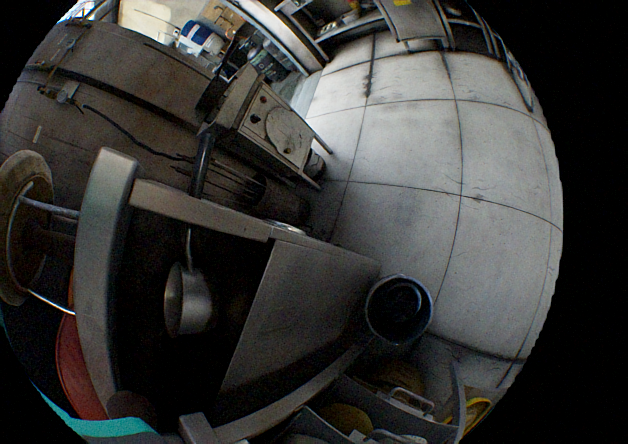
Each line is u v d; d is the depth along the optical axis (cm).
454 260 46.8
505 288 25.3
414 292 51.3
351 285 42.1
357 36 115.6
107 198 8.3
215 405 19.7
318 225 101.6
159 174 80.7
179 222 27.9
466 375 23.4
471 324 32.9
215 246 28.9
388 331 46.0
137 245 23.8
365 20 74.4
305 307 28.6
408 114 73.1
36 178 8.0
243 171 113.3
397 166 74.5
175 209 12.5
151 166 77.1
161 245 26.5
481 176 42.0
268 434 40.7
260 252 20.0
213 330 22.8
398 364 43.3
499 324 21.9
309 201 111.7
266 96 68.9
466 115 46.8
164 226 26.3
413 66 70.8
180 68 62.6
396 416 16.0
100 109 51.7
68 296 18.9
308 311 29.7
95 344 7.9
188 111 72.4
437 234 54.7
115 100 55.4
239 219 16.5
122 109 59.4
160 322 27.9
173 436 9.0
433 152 61.1
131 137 52.6
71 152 47.4
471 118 44.6
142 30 133.8
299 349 32.1
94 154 56.3
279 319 24.4
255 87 65.6
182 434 9.6
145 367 25.8
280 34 113.1
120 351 22.1
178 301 26.9
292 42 119.6
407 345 49.4
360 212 84.4
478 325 30.2
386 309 49.5
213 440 9.3
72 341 10.2
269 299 21.8
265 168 102.8
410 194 67.3
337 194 97.6
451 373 26.6
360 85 102.6
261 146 73.5
